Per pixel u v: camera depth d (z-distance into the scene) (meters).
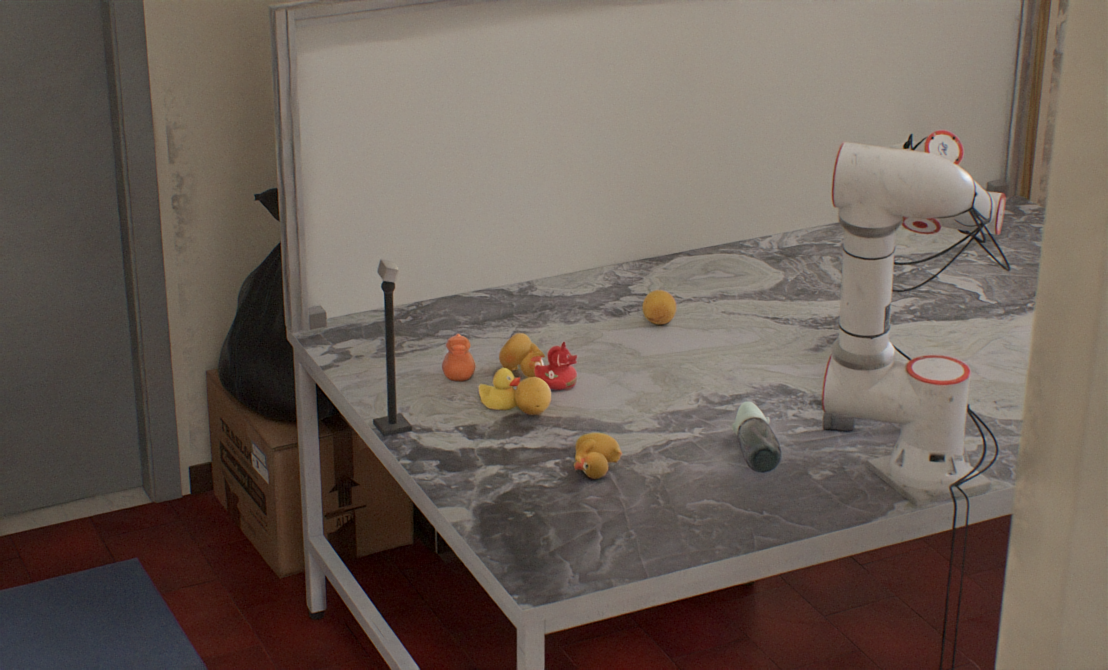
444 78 4.576
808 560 3.890
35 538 5.247
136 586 5.047
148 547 5.210
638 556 3.798
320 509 4.813
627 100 4.792
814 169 5.088
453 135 4.639
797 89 4.977
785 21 4.889
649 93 4.810
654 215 4.944
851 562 5.156
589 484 4.029
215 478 5.398
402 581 5.075
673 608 4.973
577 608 3.690
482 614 4.948
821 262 4.964
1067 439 2.840
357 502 5.102
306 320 4.617
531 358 4.402
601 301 4.767
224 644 4.835
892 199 3.759
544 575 3.741
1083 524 2.842
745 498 3.983
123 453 5.405
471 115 4.639
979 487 4.006
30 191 5.029
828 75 4.999
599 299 4.776
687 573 3.765
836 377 3.984
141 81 4.949
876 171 3.759
